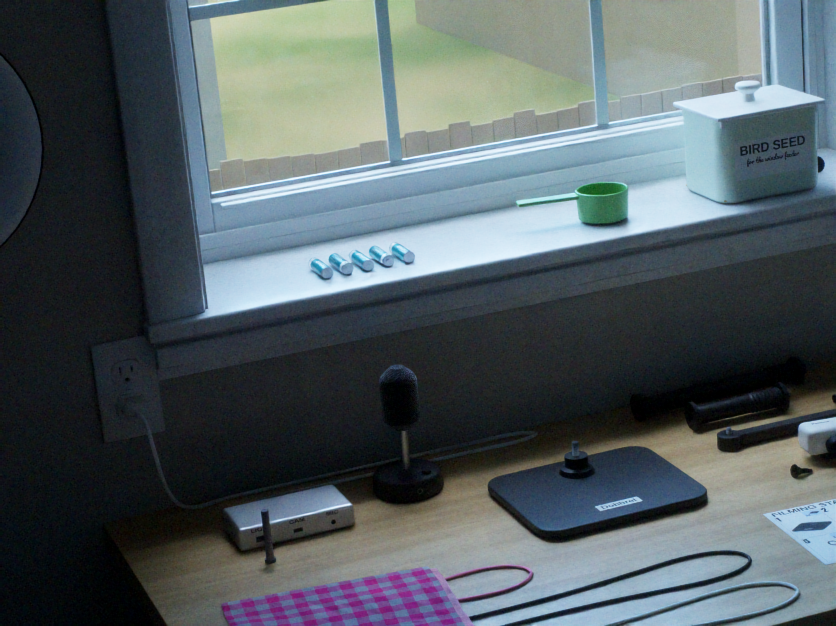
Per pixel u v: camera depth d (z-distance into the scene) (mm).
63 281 2237
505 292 2410
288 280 2381
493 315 2432
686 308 2523
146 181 2224
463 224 2544
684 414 2482
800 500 2211
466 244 2458
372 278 2359
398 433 2427
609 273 2452
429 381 2424
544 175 2610
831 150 2730
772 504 2208
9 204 2010
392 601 2052
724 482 2276
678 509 2217
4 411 2250
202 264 2288
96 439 2296
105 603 2350
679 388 2548
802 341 2595
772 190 2532
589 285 2461
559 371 2482
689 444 2390
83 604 2341
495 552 2154
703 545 2125
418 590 2070
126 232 2248
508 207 2601
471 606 2039
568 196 2486
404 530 2229
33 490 2285
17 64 2160
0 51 2150
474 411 2455
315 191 2503
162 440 2324
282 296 2323
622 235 2437
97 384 2275
